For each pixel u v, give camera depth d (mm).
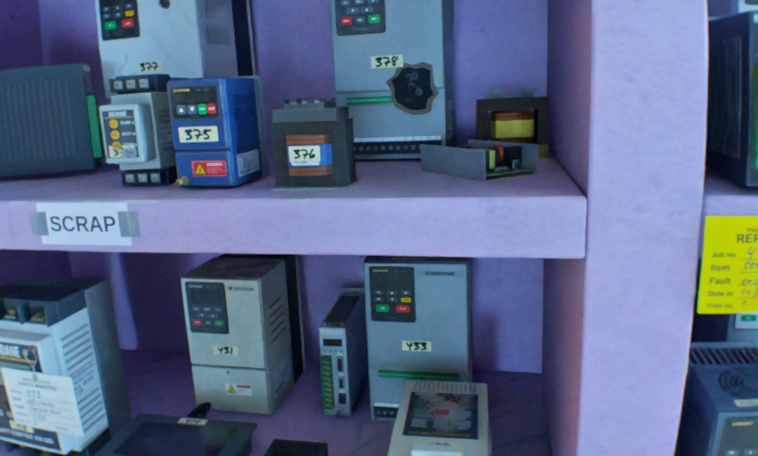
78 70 827
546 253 545
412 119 830
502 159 693
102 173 876
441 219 560
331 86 1060
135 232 636
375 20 803
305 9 1039
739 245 502
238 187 677
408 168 772
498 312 1086
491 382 1065
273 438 924
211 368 986
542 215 538
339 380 945
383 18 800
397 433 724
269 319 972
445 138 826
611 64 498
